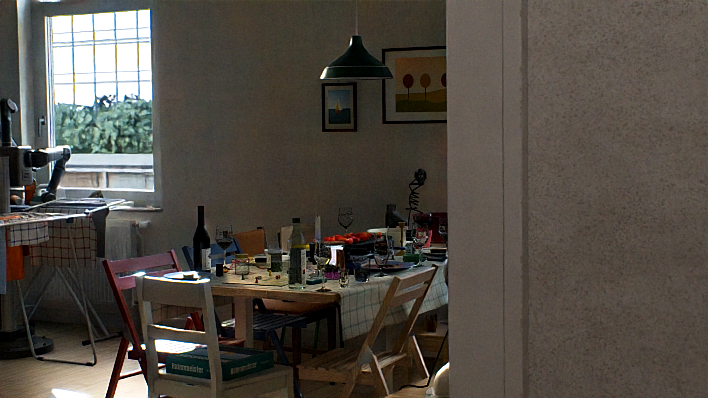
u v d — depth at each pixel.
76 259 6.502
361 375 4.430
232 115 7.430
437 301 5.112
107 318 8.024
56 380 6.347
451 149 1.234
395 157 6.890
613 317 1.178
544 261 1.209
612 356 1.181
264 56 7.285
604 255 1.178
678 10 1.127
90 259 6.647
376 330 4.365
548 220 1.204
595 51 1.169
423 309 4.933
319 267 4.917
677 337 1.148
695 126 1.126
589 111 1.176
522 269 1.201
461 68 1.223
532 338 1.221
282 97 7.241
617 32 1.157
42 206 7.294
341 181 7.077
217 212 7.535
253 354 4.430
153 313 4.868
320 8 7.069
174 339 4.252
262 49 7.289
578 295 1.194
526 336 1.215
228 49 7.412
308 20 7.115
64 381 6.320
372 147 6.960
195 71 7.546
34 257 6.860
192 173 7.611
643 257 1.159
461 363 1.245
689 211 1.134
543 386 1.219
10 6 8.284
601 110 1.170
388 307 4.341
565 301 1.201
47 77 8.317
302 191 7.215
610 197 1.171
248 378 4.305
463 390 1.246
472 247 1.230
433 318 5.238
